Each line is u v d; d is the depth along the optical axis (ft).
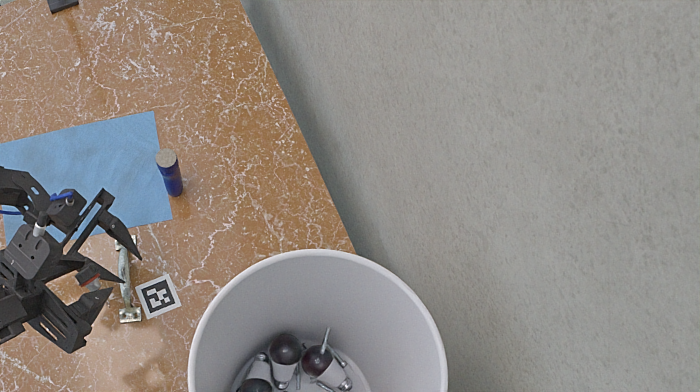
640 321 1.713
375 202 3.590
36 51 3.868
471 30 1.978
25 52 3.867
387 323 2.740
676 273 1.506
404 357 2.763
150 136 3.766
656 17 1.256
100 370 3.541
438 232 2.882
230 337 2.857
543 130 1.824
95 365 3.545
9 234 3.663
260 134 3.775
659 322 1.635
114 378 3.534
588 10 1.444
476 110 2.151
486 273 2.560
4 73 3.842
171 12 3.915
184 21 3.904
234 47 3.873
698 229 1.382
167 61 3.855
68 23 3.901
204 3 3.927
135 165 3.735
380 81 2.861
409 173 2.951
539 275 2.162
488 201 2.320
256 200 3.706
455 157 2.441
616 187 1.608
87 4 3.925
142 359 3.552
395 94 2.757
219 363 2.903
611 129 1.540
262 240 3.667
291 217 3.690
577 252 1.892
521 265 2.258
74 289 3.615
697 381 1.565
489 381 2.932
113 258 3.645
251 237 3.669
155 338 3.571
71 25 3.899
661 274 1.561
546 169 1.887
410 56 2.471
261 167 3.740
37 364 3.544
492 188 2.254
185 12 3.915
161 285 3.620
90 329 2.317
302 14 3.553
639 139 1.458
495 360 2.783
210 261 3.645
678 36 1.222
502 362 2.718
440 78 2.307
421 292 3.401
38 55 3.863
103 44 3.875
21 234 2.050
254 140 3.768
